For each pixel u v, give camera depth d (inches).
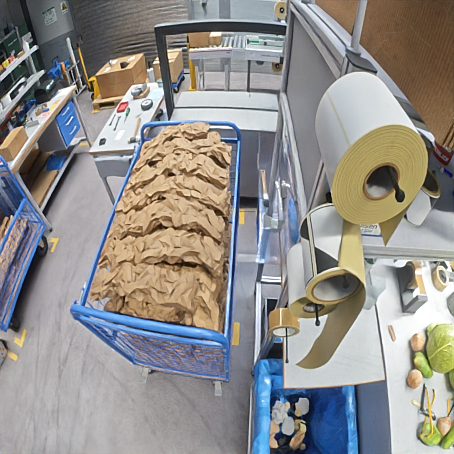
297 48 24.27
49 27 135.80
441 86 7.17
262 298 79.15
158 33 62.64
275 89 156.73
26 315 73.13
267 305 73.36
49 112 86.22
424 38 7.68
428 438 21.05
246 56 117.50
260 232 93.02
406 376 28.42
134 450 54.11
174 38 152.66
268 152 80.94
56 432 53.02
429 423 22.39
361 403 35.16
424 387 26.48
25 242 77.77
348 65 10.27
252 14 140.44
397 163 7.98
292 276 18.32
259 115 79.19
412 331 32.06
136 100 80.90
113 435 55.71
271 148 79.65
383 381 29.75
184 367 52.71
